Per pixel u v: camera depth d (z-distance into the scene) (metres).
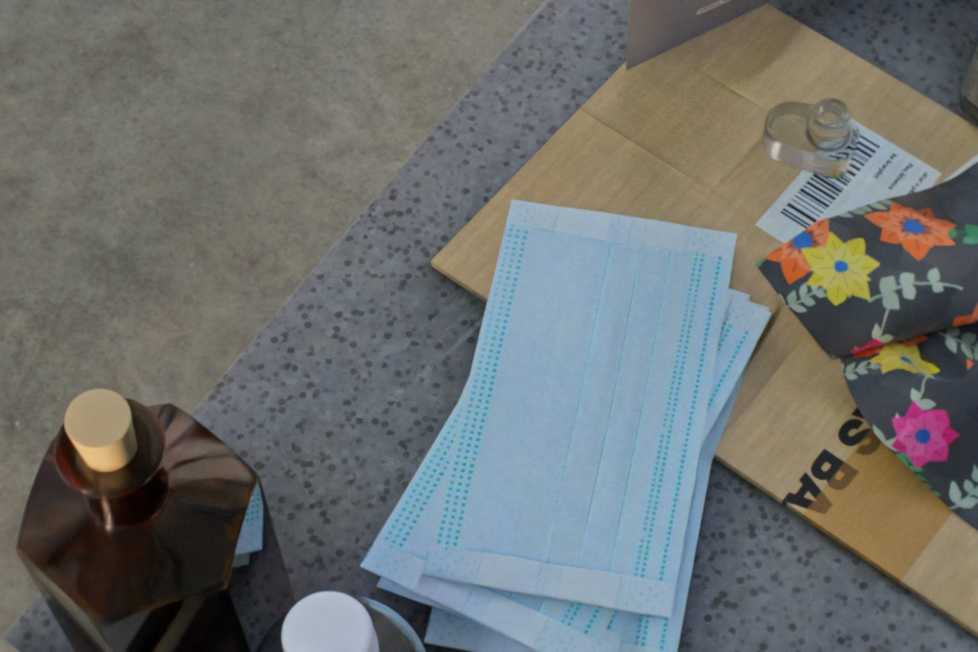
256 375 0.821
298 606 0.624
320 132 1.972
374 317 0.834
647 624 0.753
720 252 0.813
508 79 0.898
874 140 0.872
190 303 1.872
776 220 0.851
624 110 0.882
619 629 0.747
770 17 0.908
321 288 0.842
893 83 0.888
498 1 2.055
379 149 1.960
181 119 1.984
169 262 1.896
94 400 0.591
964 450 0.771
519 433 0.778
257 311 1.866
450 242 0.848
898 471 0.788
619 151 0.871
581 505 0.760
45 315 1.868
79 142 1.972
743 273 0.837
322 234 1.909
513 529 0.758
